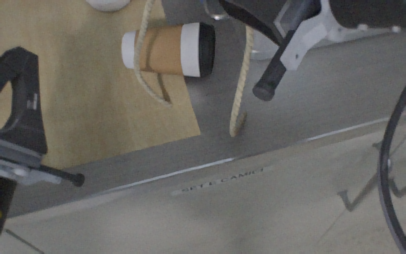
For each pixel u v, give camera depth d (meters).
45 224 0.553
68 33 0.593
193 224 0.723
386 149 0.284
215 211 0.693
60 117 0.533
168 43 0.508
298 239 1.068
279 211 0.795
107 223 0.610
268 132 0.518
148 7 0.385
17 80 0.371
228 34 0.587
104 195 0.492
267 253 1.119
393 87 0.542
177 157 0.506
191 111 0.532
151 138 0.517
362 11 0.244
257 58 0.557
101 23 0.600
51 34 0.593
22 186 0.493
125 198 0.548
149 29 0.524
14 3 0.620
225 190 0.620
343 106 0.532
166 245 0.792
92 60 0.571
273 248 1.082
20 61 0.362
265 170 0.592
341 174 0.701
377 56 0.564
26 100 0.365
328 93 0.541
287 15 0.267
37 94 0.372
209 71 0.524
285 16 0.268
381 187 0.297
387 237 1.353
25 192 0.490
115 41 0.585
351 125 0.519
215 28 0.592
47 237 0.595
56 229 0.578
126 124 0.526
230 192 0.633
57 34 0.593
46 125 0.528
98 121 0.529
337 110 0.529
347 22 0.260
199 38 0.502
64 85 0.554
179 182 0.517
